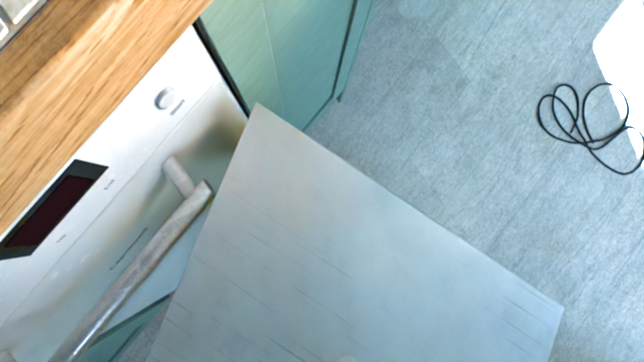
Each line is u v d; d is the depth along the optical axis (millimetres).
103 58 140
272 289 302
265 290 301
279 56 390
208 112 330
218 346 296
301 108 680
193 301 298
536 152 1065
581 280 1041
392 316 304
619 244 1054
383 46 1069
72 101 141
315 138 1039
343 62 678
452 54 1077
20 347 335
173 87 244
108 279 413
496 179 1053
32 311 305
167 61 218
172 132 297
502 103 1072
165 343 295
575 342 1026
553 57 1090
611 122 1082
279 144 312
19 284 251
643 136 1076
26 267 243
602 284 1042
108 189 264
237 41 271
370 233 309
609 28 1106
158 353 294
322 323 301
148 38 153
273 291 302
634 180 1071
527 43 1090
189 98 273
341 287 304
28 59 123
